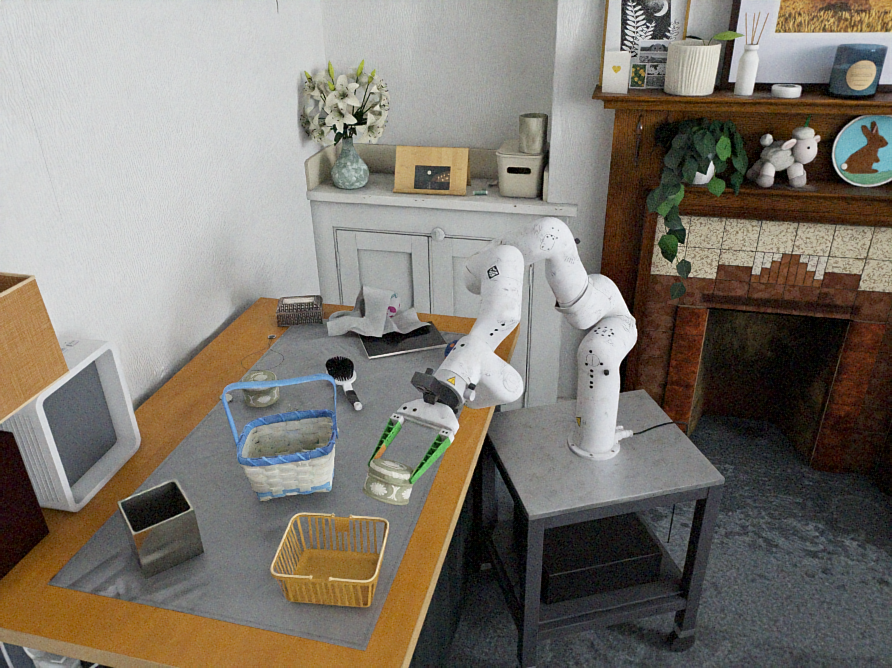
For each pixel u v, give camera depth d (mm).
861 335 2288
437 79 2505
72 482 1412
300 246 2521
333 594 1174
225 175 2007
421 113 2574
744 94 1940
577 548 1814
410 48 2479
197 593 1187
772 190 2037
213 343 1941
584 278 1575
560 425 1826
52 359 1227
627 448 1738
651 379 2558
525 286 2503
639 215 2232
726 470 2561
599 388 1622
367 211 2522
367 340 1922
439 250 2522
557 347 2583
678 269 2143
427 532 1299
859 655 1898
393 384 1739
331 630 1117
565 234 1527
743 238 2251
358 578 1202
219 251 2015
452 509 1350
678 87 1952
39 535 1296
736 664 1879
